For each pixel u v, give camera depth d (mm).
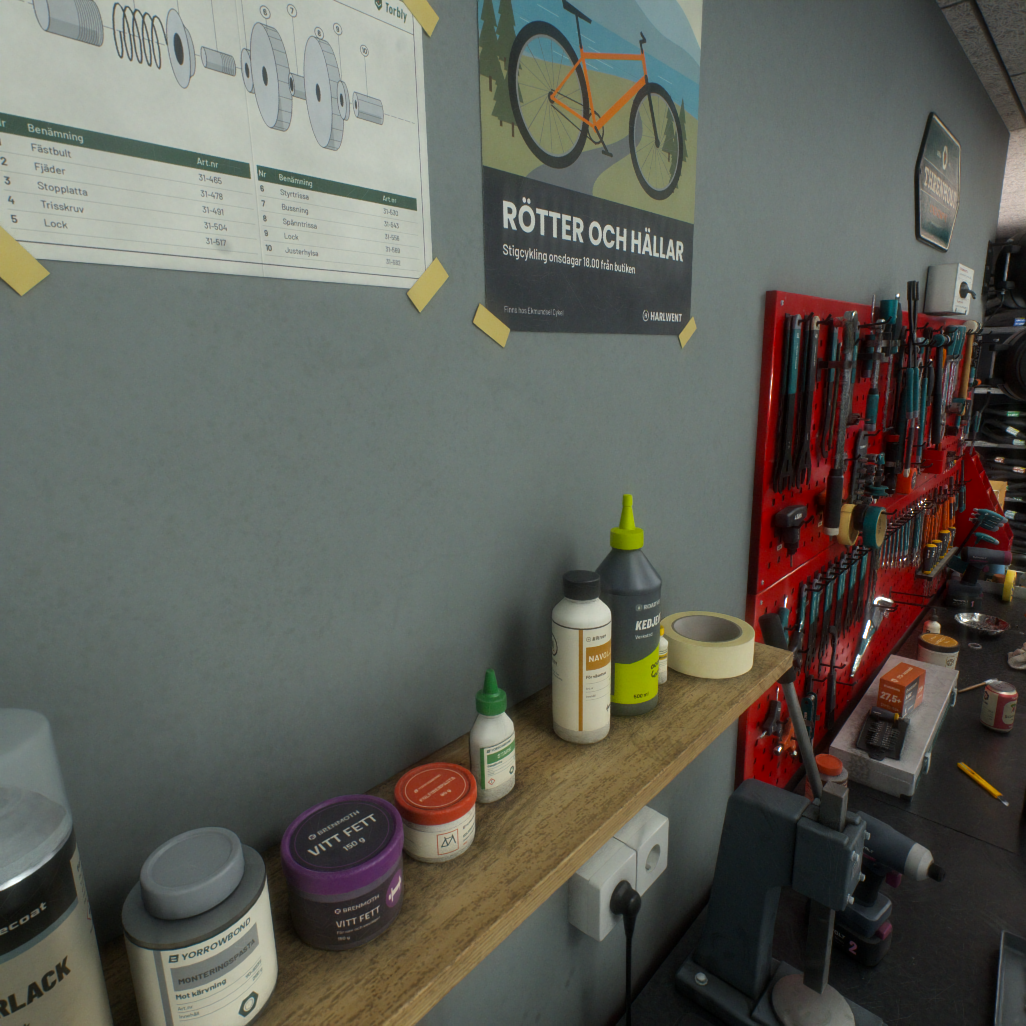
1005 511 4472
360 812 450
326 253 465
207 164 398
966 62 1774
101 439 379
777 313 1026
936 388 1839
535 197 614
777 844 851
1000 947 998
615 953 960
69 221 352
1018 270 2398
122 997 382
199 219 400
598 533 773
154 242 384
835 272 1246
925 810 1342
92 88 351
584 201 667
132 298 381
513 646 685
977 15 1564
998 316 4156
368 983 388
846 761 1436
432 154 522
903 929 1067
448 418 574
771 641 891
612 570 648
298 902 407
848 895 802
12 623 360
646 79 717
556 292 655
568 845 494
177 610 424
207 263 407
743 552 1105
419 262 526
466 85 538
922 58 1469
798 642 1278
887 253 1480
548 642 730
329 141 454
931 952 1025
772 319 1027
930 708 1596
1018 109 2171
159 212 383
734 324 961
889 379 1466
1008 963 1000
